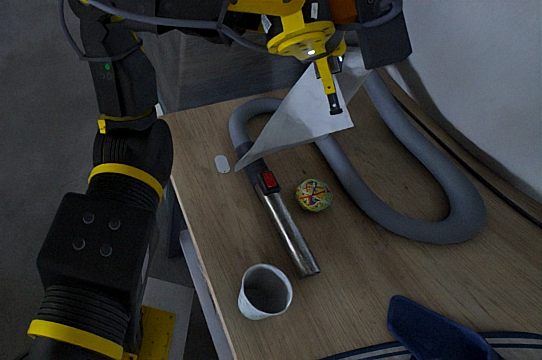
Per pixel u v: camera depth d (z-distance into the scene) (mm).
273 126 597
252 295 704
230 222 793
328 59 430
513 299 716
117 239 401
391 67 1017
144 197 467
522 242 770
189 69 945
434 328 678
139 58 481
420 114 947
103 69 465
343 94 576
